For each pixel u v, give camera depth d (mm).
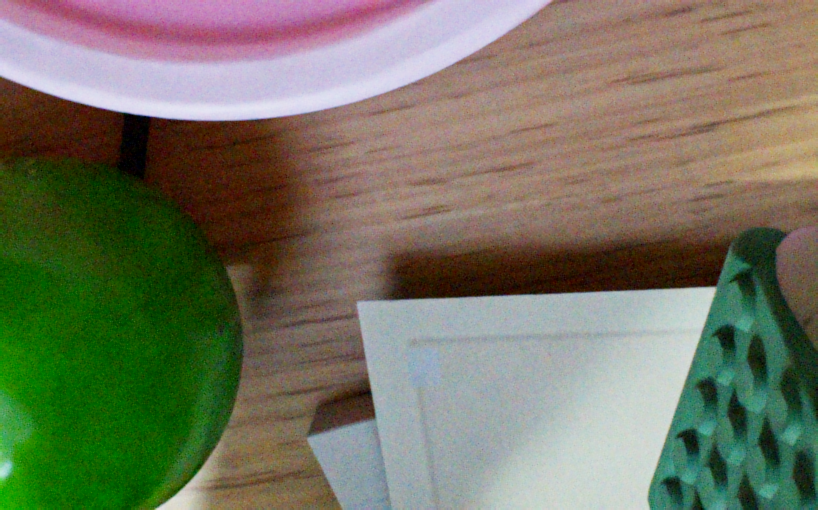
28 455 237
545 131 265
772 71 255
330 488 303
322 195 277
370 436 286
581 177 268
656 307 264
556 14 256
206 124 274
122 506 249
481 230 275
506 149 268
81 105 276
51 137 279
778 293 95
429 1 196
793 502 89
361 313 273
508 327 270
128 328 237
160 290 242
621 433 277
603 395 274
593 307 266
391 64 199
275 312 288
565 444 280
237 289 287
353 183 275
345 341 289
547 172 269
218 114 206
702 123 261
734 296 97
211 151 276
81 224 240
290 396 296
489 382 276
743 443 97
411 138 269
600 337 269
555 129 265
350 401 292
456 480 286
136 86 207
